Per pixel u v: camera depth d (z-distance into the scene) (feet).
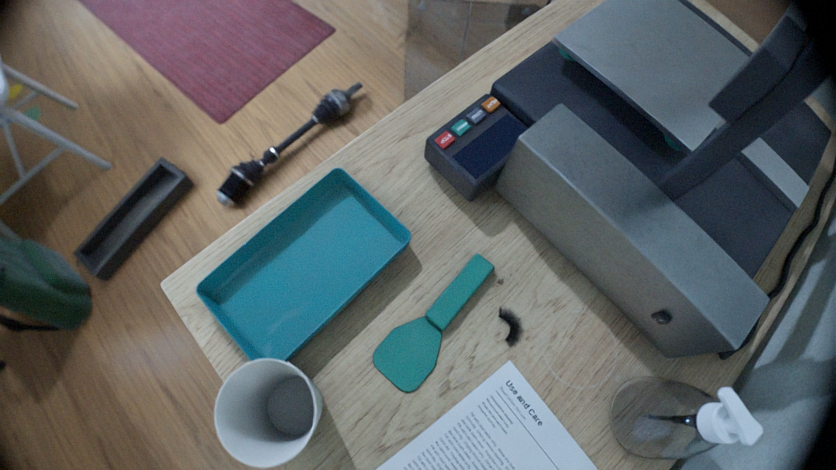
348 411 1.259
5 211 4.222
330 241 1.441
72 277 3.646
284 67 4.838
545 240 1.453
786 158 1.351
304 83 4.773
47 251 3.665
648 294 1.150
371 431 1.239
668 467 1.190
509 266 1.420
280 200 1.507
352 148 1.583
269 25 5.075
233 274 1.396
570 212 1.211
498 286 1.396
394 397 1.274
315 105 4.663
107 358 3.682
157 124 4.593
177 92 4.751
